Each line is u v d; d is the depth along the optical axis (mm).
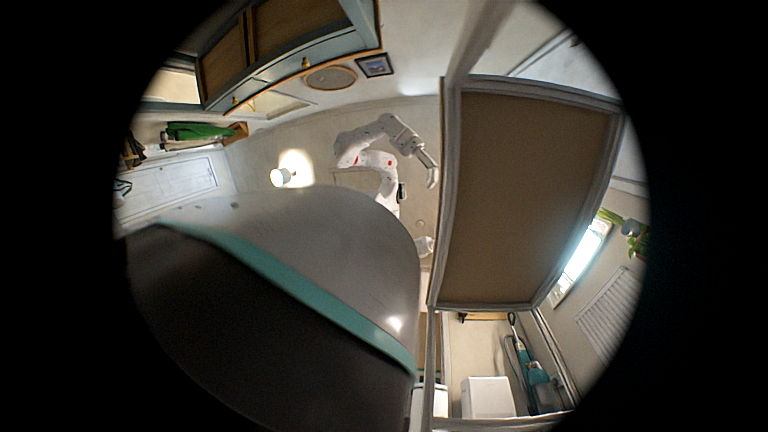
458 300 637
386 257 111
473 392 656
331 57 391
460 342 1207
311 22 275
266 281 56
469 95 305
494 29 98
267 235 72
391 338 71
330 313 58
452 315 1496
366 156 761
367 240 109
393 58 795
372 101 1720
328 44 319
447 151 357
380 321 72
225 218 87
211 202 174
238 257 56
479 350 1096
